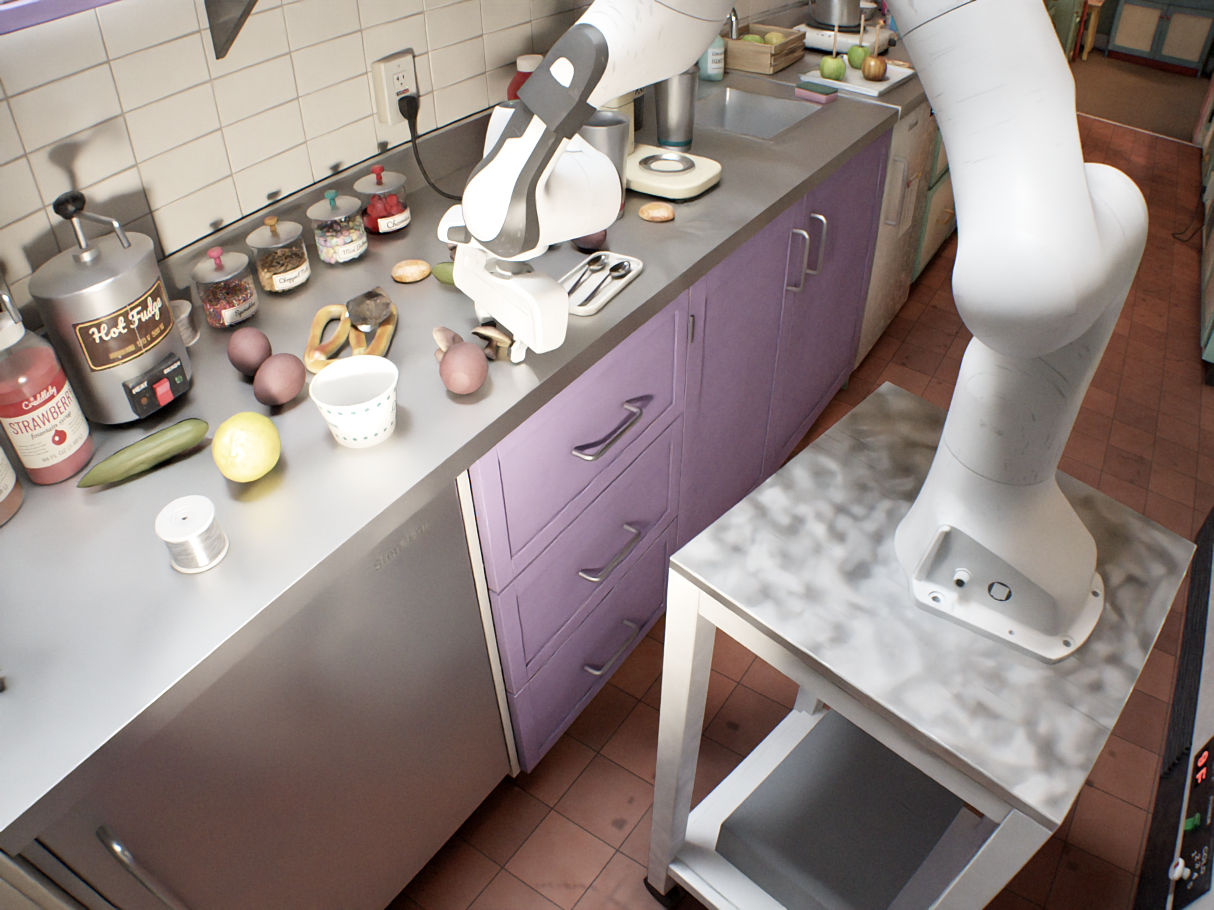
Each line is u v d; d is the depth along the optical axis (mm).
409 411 988
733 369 1595
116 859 672
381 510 858
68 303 858
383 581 940
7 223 947
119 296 888
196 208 1193
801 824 1148
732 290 1455
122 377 938
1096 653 676
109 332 899
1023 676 666
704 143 1678
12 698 669
